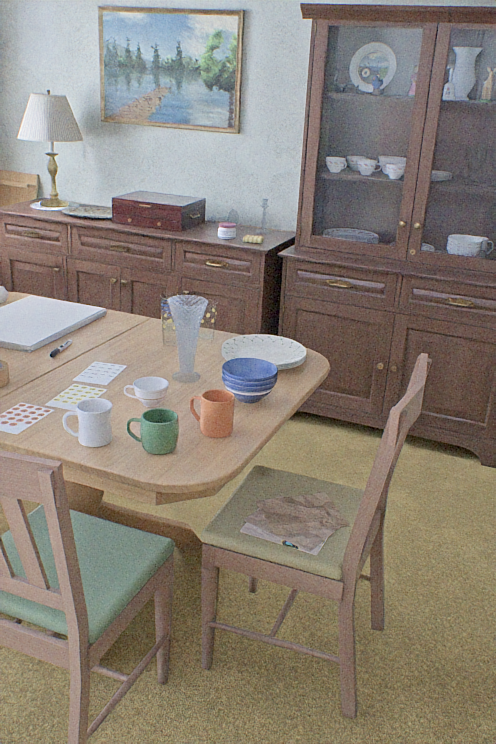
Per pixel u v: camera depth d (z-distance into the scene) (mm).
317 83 3127
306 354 2348
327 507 2068
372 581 2235
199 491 1711
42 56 3989
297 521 1992
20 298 2735
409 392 1721
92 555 1817
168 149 3880
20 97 4128
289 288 3392
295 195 3691
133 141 3944
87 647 1584
